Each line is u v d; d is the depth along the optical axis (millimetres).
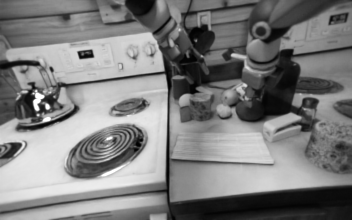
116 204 345
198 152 398
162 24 318
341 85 646
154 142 460
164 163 372
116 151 421
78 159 411
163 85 826
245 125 492
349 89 614
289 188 295
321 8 193
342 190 293
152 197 344
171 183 335
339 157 297
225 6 754
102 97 835
